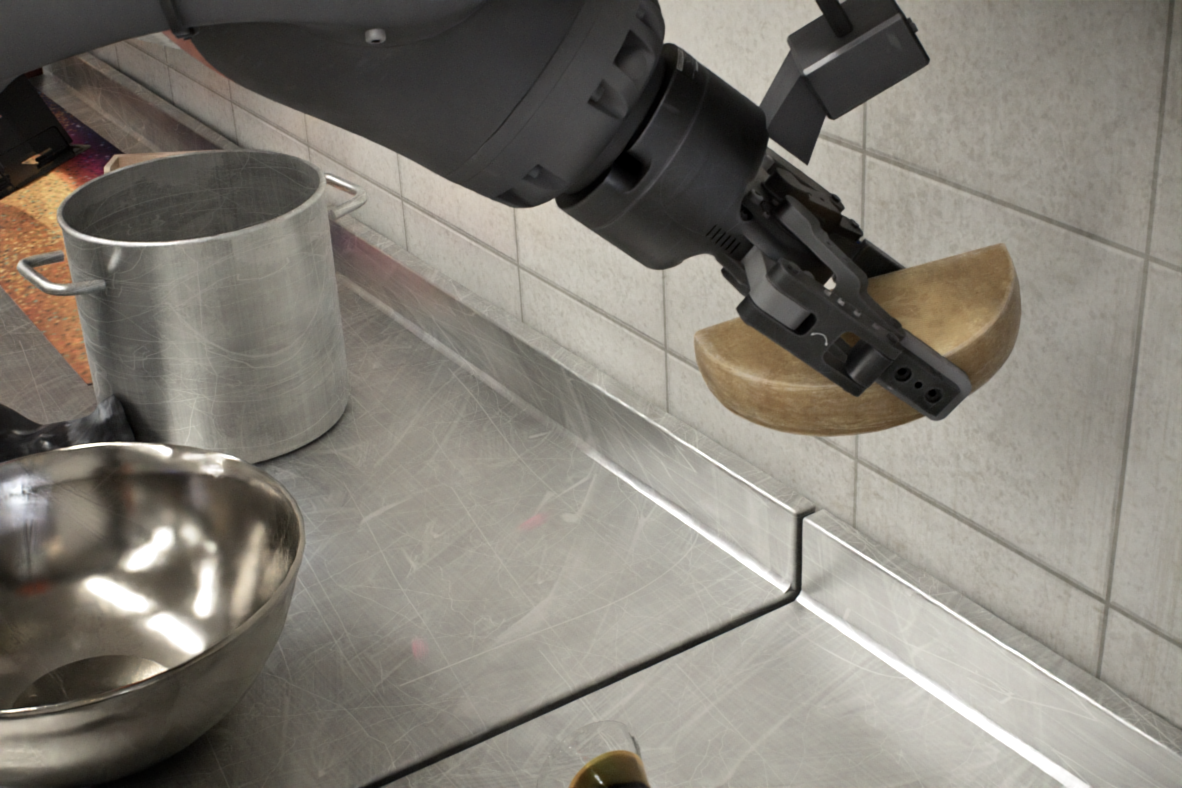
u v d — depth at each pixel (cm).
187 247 114.6
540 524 114.4
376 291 149.3
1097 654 87.5
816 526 101.7
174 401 120.0
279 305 119.8
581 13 54.9
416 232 145.1
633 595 106.1
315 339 123.9
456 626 103.8
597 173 58.7
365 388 134.5
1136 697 85.9
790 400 64.2
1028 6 78.4
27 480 103.7
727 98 59.5
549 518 115.1
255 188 133.0
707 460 110.0
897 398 63.3
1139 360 79.1
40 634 102.1
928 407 62.0
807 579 104.0
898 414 63.8
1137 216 76.6
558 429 126.4
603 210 59.2
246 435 122.1
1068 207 80.1
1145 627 83.9
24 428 129.4
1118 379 80.6
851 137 92.3
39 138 191.9
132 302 116.8
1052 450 86.0
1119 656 86.1
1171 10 71.4
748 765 90.6
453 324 137.4
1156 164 74.7
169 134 188.0
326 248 124.3
